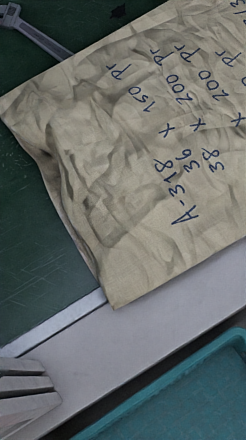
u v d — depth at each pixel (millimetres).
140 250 1090
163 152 1100
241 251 1125
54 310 1125
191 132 1107
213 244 1093
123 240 1086
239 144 1114
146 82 1157
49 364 1101
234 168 1108
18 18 1272
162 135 1109
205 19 1192
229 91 1133
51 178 1176
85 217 1122
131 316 1111
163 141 1104
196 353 1639
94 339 1106
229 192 1108
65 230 1162
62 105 1148
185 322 1101
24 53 1264
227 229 1099
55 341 1110
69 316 1120
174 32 1197
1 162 1207
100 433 1764
